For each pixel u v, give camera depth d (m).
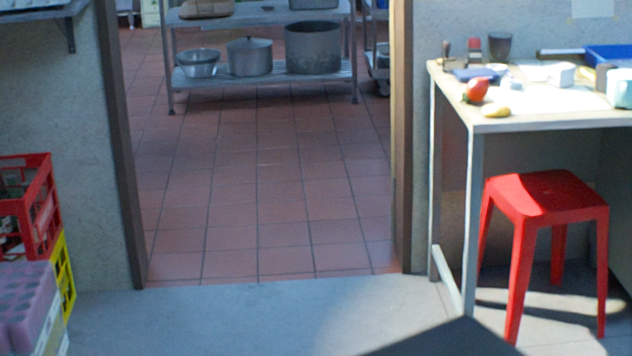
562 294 2.619
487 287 2.690
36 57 2.425
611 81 2.016
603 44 2.448
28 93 2.469
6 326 1.861
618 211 2.490
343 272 2.831
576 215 2.205
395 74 2.674
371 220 3.191
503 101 2.105
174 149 3.984
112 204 2.641
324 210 3.289
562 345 2.356
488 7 2.448
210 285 2.783
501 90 2.192
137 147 4.035
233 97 4.704
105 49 2.419
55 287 2.163
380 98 4.578
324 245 3.018
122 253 2.716
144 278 2.805
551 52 2.463
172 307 2.660
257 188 3.518
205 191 3.506
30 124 2.511
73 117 2.512
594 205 2.213
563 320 2.479
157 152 3.956
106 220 2.663
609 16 2.475
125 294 2.743
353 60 4.405
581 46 2.514
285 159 3.804
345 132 4.099
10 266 2.097
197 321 2.578
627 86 1.990
